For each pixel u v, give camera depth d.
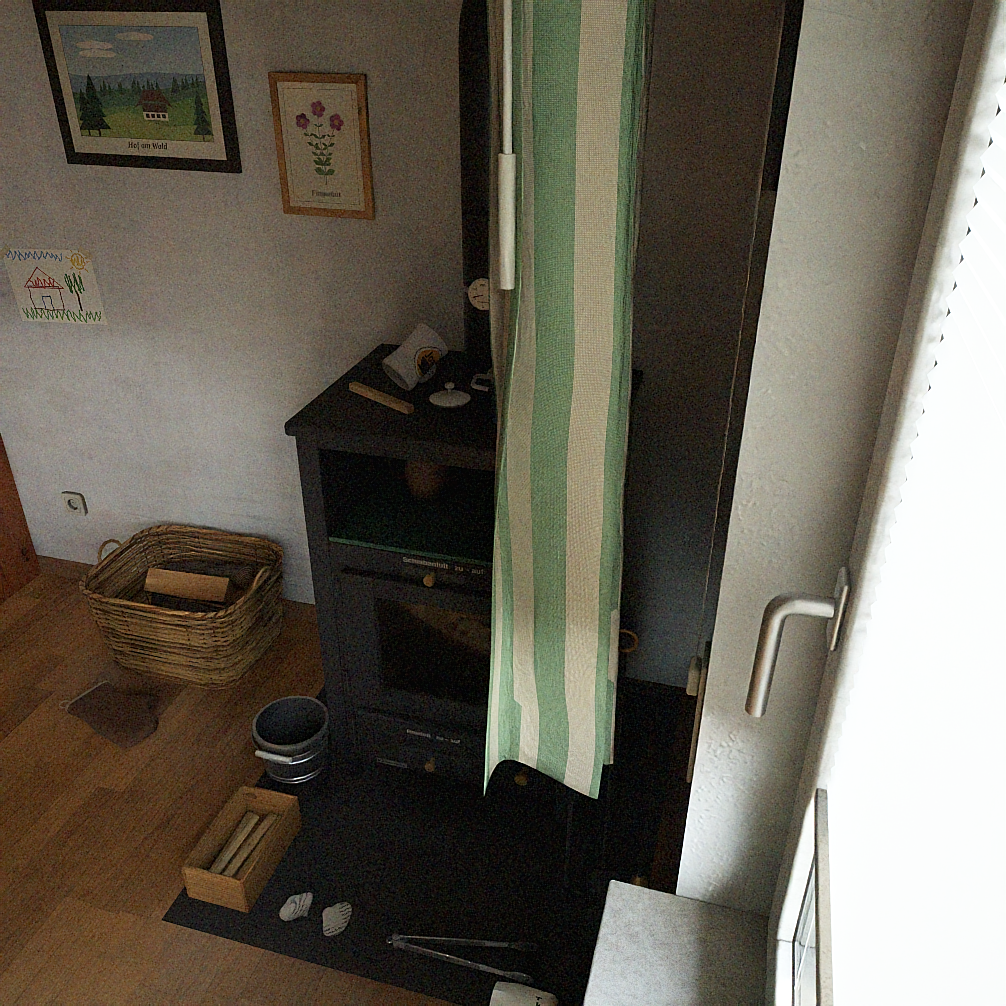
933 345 0.570
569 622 1.050
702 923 0.987
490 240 0.946
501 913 1.982
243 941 1.922
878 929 0.501
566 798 2.117
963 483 0.446
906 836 0.460
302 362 2.475
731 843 0.962
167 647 2.548
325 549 1.964
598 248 0.845
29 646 2.791
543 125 0.805
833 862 0.677
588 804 2.249
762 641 0.739
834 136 0.625
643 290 2.125
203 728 2.483
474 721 2.044
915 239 0.642
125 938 1.931
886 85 0.603
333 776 2.327
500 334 0.998
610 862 2.100
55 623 2.893
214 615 2.442
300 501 2.704
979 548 0.414
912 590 0.533
